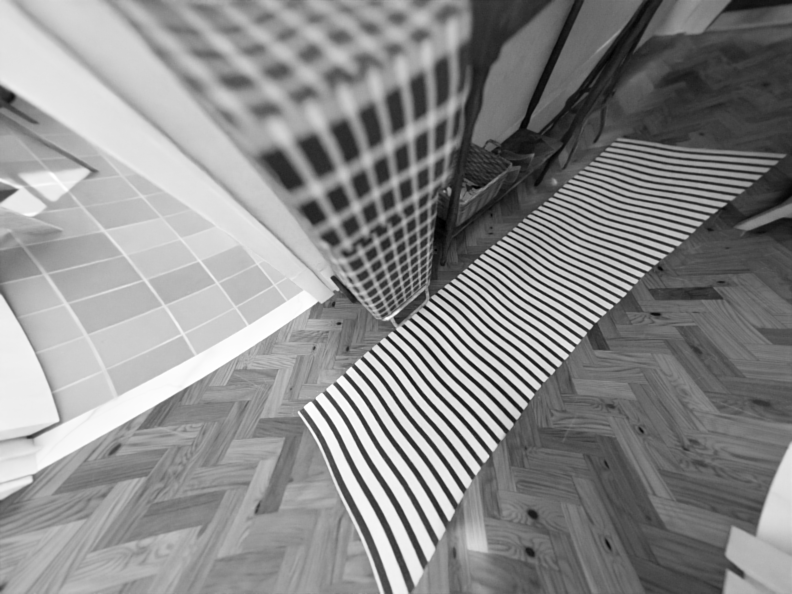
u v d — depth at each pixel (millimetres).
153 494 674
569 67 1178
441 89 280
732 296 878
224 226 502
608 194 1140
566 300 879
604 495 630
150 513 659
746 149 1191
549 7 840
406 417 703
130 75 367
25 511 691
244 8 273
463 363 778
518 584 568
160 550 630
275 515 628
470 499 620
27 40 326
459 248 1044
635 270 931
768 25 1547
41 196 1185
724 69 1454
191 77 205
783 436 702
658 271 937
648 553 597
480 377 751
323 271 799
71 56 336
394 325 803
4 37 324
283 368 801
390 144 273
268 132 199
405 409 714
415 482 628
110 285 983
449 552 584
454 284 934
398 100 254
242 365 813
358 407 719
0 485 693
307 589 577
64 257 1042
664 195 1104
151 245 1080
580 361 780
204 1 287
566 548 590
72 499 690
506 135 1112
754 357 787
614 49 1088
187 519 645
